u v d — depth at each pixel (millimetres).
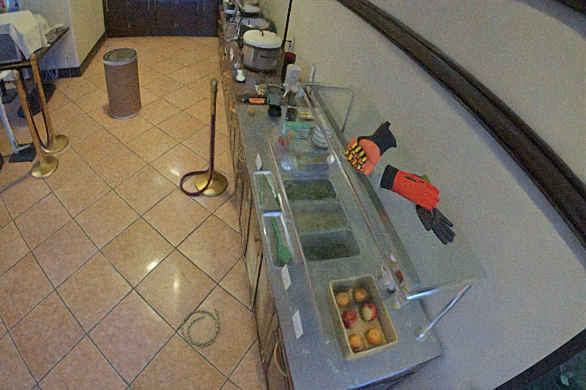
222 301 2068
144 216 2427
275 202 1576
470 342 998
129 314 1848
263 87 2363
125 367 1610
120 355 1651
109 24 4787
